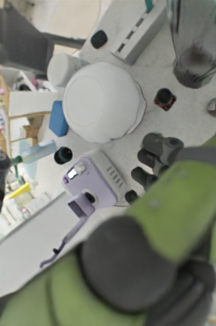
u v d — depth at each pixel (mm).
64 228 378
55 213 390
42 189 3152
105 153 258
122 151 234
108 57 161
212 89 108
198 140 151
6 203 3748
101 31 132
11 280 172
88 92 99
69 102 115
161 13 73
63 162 313
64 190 482
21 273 201
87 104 105
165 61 124
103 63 91
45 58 411
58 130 265
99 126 109
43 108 1283
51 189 2710
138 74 154
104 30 135
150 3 66
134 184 252
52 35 357
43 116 1670
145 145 75
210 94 113
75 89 105
